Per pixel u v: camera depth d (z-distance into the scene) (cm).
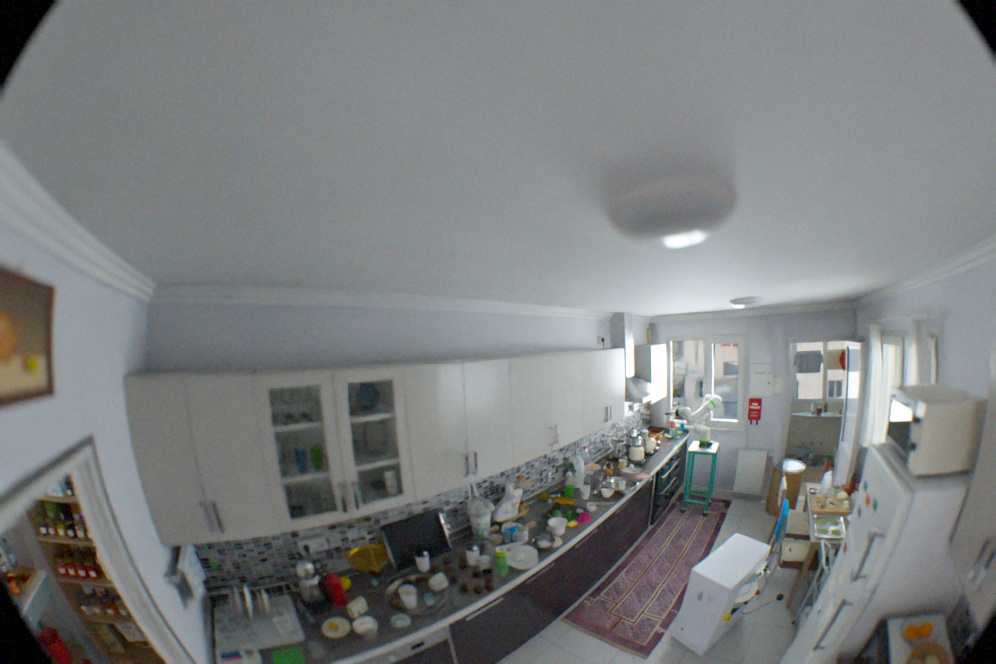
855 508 74.2
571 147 43.7
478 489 211.8
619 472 292.4
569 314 292.8
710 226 58.0
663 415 418.1
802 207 51.5
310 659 68.6
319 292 141.2
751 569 122.6
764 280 143.7
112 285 47.9
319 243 78.5
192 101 18.1
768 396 307.5
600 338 326.4
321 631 88.1
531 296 206.1
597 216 72.6
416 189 55.8
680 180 50.5
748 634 112.7
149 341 82.6
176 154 25.1
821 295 189.5
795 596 124.7
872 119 16.9
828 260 89.6
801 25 11.1
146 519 51.0
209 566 83.7
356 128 34.7
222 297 109.2
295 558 119.7
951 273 43.4
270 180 42.0
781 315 296.7
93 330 38.5
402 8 17.2
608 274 141.1
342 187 50.6
